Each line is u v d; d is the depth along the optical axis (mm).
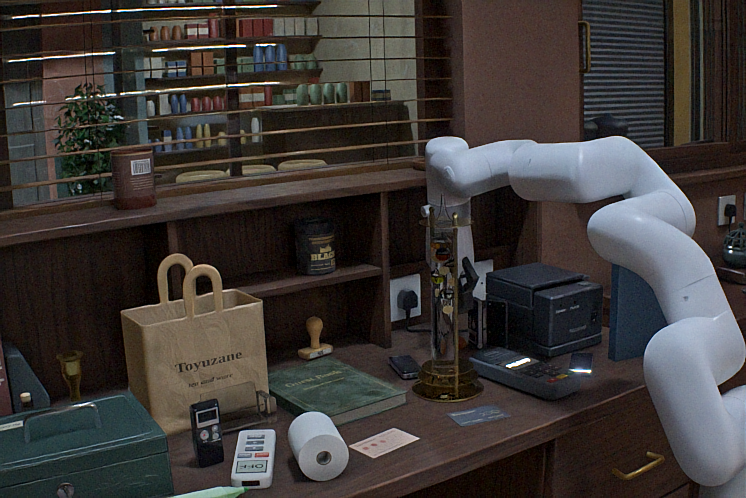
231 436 1255
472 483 1488
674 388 957
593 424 1344
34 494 973
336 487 1092
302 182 1598
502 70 1876
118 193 1359
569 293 1538
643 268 1048
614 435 1383
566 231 2081
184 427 1270
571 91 2012
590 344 1593
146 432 1061
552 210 2040
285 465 1158
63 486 987
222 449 1163
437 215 1470
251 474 1091
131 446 1033
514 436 1229
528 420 1279
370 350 1628
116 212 1341
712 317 1003
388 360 1545
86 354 1434
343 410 1289
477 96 1848
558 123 2003
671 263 1022
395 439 1232
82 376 1435
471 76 1829
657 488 1495
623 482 1426
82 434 1053
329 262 1565
